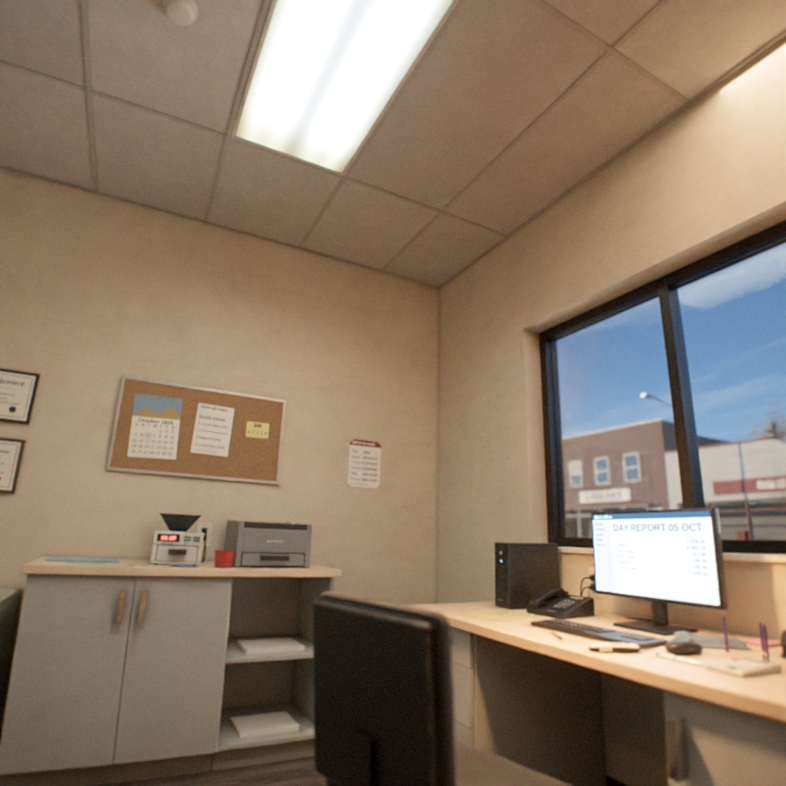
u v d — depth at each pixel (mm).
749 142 1824
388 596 3085
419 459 3406
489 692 1787
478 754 1305
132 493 2563
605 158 2431
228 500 2778
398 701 989
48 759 1779
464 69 1984
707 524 1589
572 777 1869
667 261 2112
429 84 2061
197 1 1729
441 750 929
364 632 1088
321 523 2994
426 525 3319
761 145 1781
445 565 3195
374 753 1019
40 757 1769
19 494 2330
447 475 3336
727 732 1001
